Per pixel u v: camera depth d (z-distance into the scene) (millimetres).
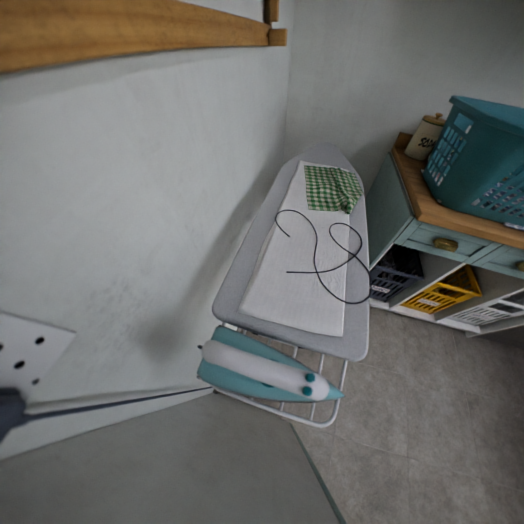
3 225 117
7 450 140
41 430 167
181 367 494
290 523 201
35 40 94
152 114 217
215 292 625
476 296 826
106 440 228
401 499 674
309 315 362
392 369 1014
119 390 277
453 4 448
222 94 347
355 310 368
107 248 213
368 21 546
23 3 85
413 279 877
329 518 229
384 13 517
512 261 543
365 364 1042
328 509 249
